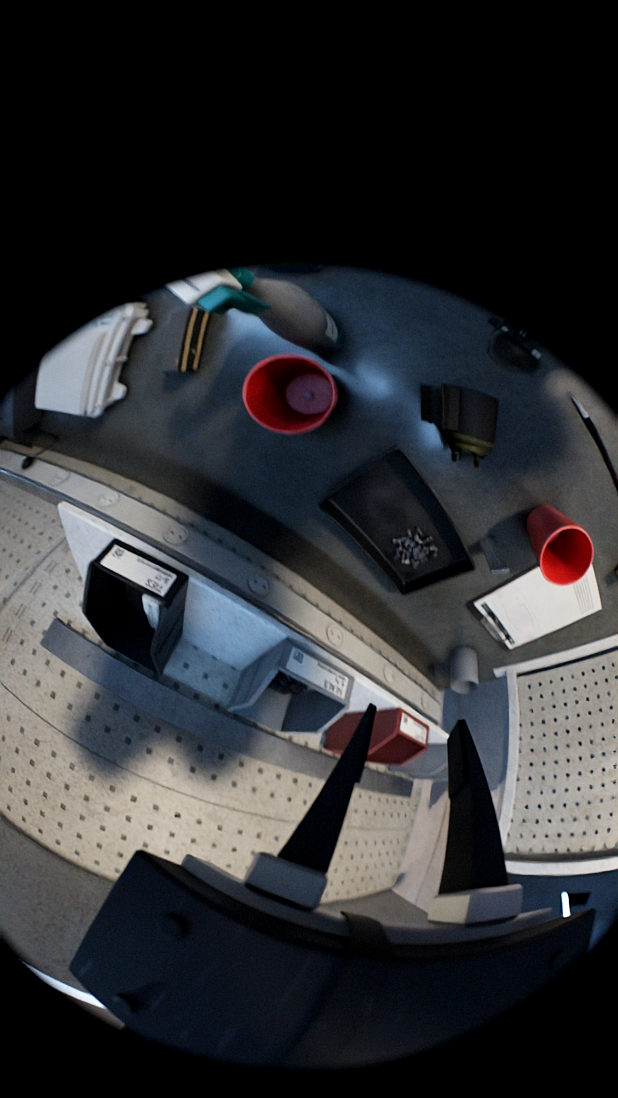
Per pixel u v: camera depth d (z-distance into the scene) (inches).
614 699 8.09
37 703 8.05
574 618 10.96
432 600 18.01
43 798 6.76
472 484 8.53
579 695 12.46
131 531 11.70
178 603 8.74
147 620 12.53
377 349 3.31
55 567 9.48
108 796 9.62
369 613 22.41
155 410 7.34
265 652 12.31
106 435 8.19
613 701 8.17
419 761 18.84
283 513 15.18
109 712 10.96
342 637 19.58
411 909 14.80
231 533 18.07
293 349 4.09
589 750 9.48
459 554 13.06
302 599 18.16
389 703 13.41
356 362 4.42
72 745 9.07
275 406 7.00
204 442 10.35
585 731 10.63
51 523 8.93
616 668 8.39
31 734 7.36
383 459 9.49
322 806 2.57
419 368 3.65
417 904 23.71
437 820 30.26
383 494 11.58
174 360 3.25
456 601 16.96
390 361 3.83
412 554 14.80
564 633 12.94
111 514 10.76
